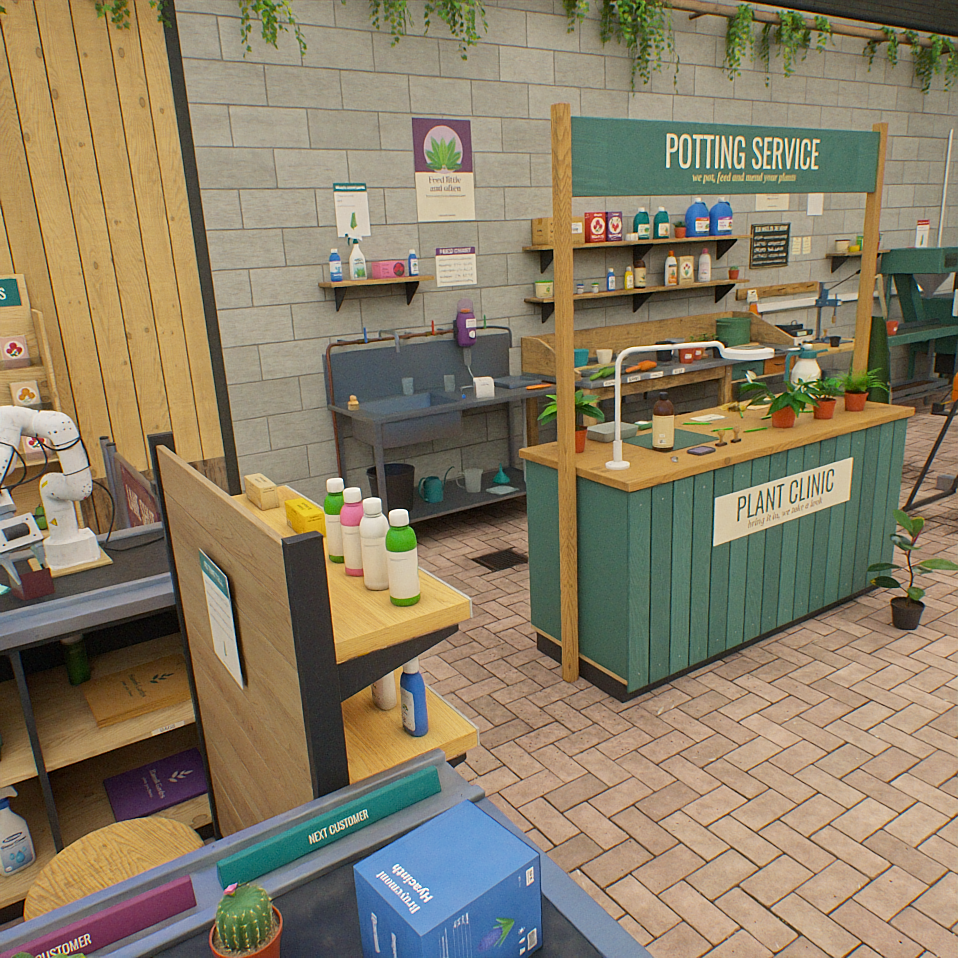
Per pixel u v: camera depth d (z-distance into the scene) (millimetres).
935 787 2628
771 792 2635
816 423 3596
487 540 4985
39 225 3937
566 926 1107
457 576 4464
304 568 1296
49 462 4147
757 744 2885
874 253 3848
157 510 2891
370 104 4690
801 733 2934
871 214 3797
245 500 2198
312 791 1477
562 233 2825
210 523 1743
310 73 4467
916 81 7462
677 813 2561
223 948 1019
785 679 3290
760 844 2415
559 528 3177
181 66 4108
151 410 4388
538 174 5422
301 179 4564
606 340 6011
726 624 3387
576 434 3254
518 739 2981
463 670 3482
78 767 2754
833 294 7463
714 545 3219
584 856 2402
